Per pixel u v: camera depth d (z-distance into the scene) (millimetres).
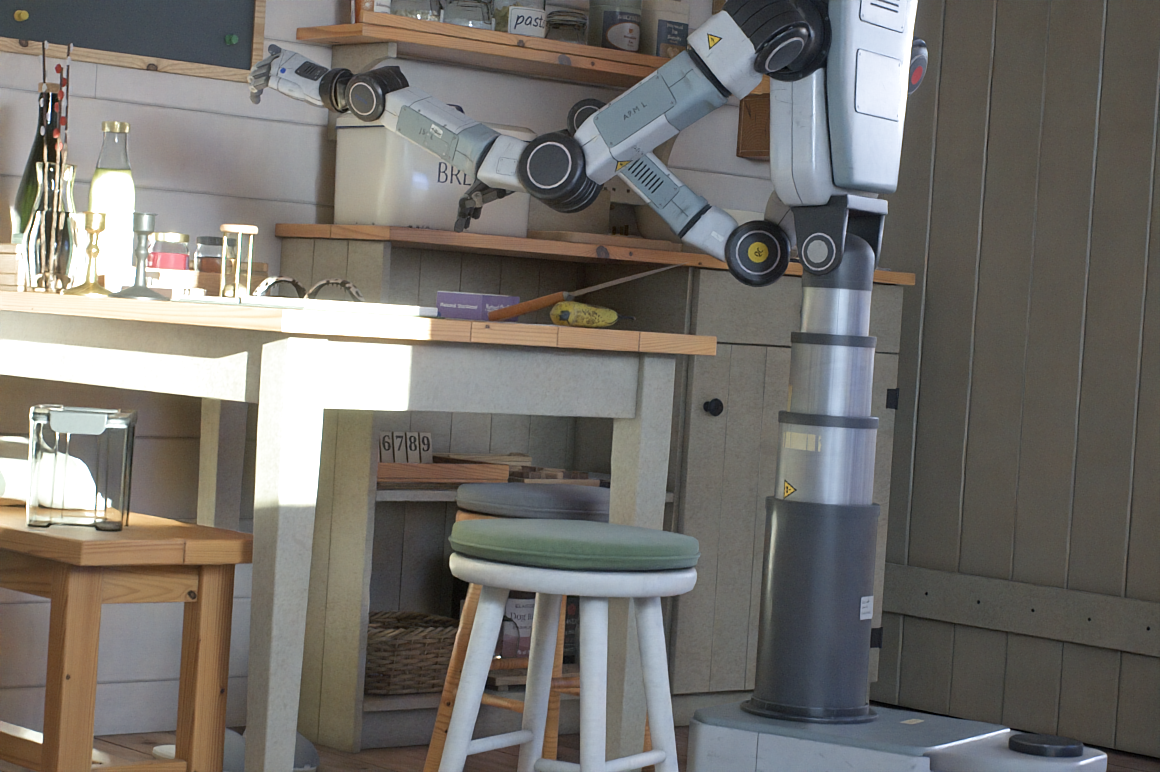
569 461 5187
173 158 4563
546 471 4808
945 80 5441
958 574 5351
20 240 4060
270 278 3900
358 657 4508
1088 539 5130
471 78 4983
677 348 3710
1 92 4338
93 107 4453
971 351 5367
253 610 3369
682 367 4969
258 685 3358
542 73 5051
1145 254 5052
